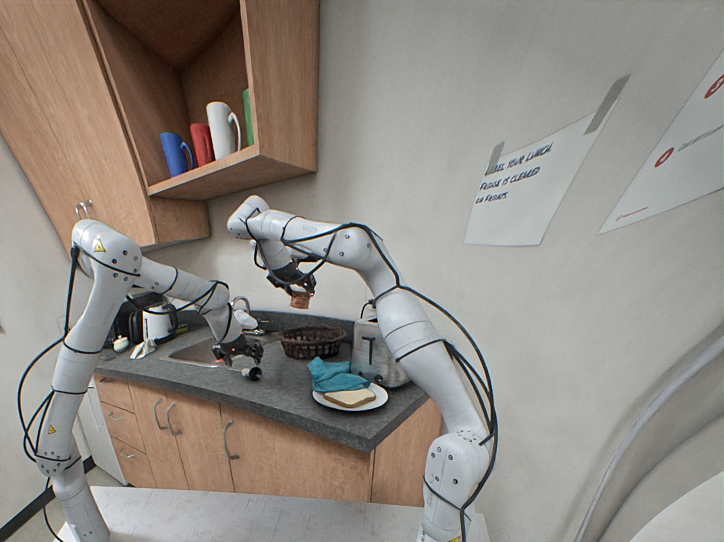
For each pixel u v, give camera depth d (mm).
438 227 848
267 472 1215
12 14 1053
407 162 806
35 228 1500
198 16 903
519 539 1381
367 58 782
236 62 935
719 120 613
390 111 787
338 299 1265
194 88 1037
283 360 1231
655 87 624
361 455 930
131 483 2125
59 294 1662
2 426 1722
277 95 769
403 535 849
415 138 779
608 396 827
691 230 652
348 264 511
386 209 897
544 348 879
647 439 824
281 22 742
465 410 544
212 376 1168
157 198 1097
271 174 932
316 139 893
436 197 808
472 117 720
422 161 789
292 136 830
